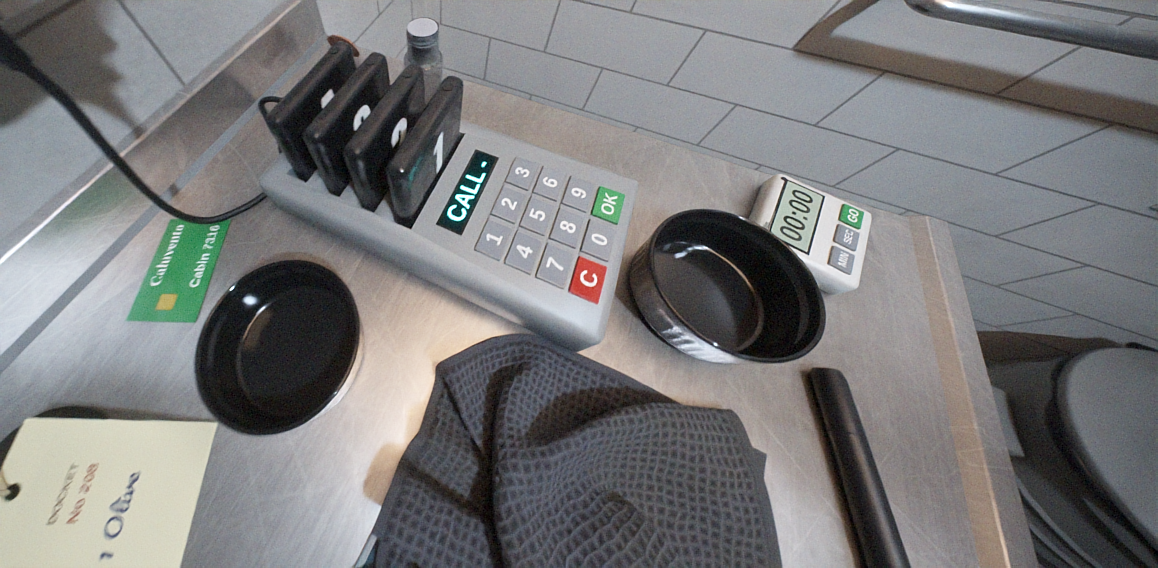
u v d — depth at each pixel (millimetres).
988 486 203
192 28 311
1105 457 488
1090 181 459
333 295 271
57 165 260
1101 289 550
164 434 227
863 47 459
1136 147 418
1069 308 594
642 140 346
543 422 218
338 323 261
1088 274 542
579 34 611
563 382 239
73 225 269
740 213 303
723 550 194
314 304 268
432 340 259
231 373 240
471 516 192
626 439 204
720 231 265
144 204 314
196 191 333
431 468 215
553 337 239
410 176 213
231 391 228
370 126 222
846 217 272
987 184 512
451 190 268
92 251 289
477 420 217
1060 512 524
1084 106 411
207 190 334
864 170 572
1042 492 537
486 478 204
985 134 470
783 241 242
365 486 217
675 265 274
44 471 210
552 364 243
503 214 254
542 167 274
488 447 208
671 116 651
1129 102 394
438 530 183
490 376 242
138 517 207
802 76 513
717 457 205
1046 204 499
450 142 271
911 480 210
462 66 782
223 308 238
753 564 190
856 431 210
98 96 267
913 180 551
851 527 200
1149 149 414
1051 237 527
